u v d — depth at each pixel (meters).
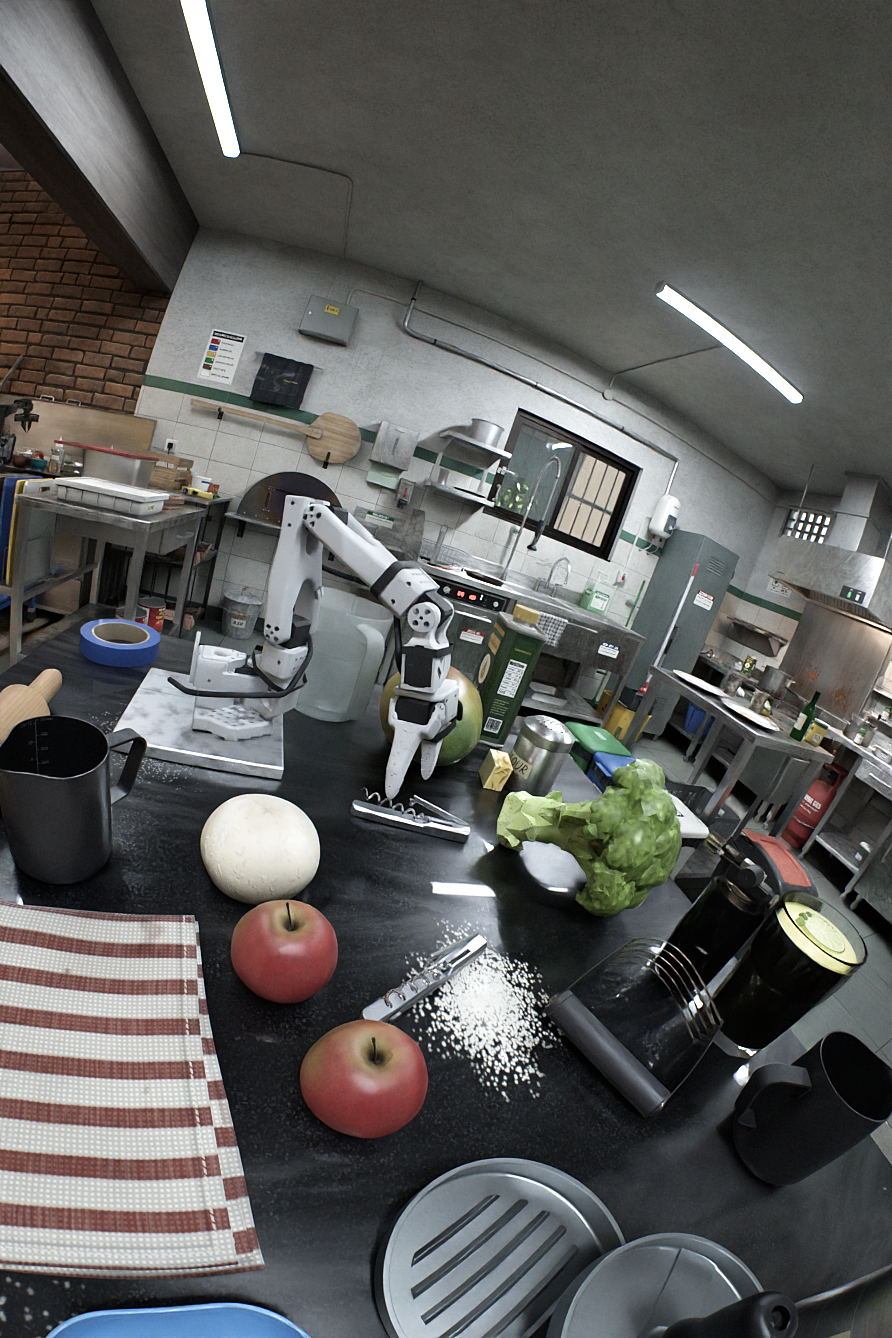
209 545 2.834
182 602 2.462
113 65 0.708
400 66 0.858
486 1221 0.142
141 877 0.287
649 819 0.369
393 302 2.738
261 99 1.059
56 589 2.296
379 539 3.350
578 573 3.771
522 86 0.864
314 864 0.323
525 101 0.932
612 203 1.356
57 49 0.462
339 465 3.111
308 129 1.259
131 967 0.218
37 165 0.896
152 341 2.499
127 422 2.652
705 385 2.688
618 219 1.446
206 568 3.179
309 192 1.784
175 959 0.234
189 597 3.226
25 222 1.833
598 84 0.765
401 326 2.817
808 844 2.551
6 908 0.205
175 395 2.683
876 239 0.819
